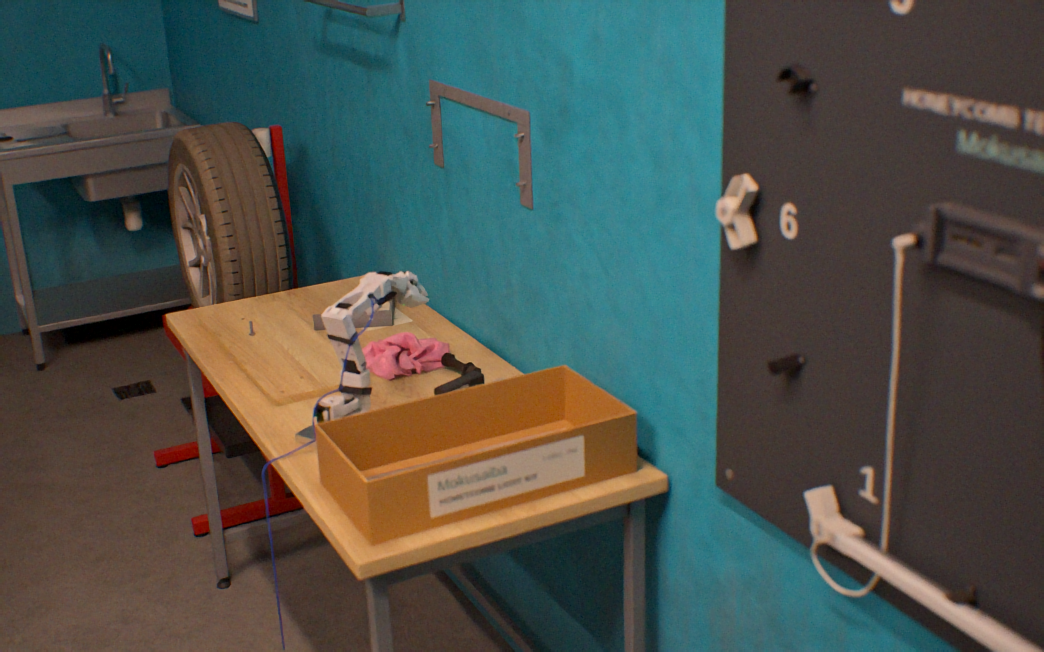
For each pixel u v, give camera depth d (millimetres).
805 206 1780
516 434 2473
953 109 1499
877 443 1739
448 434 2420
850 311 1737
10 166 4835
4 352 5357
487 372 2784
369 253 3580
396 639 3242
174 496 4046
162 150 5056
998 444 1538
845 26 1637
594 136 2310
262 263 3555
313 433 2503
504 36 2559
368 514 2097
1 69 5237
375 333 3050
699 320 2114
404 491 2112
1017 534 1539
